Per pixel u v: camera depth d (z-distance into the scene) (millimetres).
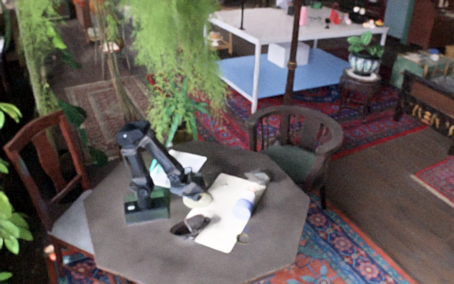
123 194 1671
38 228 2422
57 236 1799
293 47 2743
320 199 2619
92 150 2801
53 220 2499
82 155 3217
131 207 1568
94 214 1548
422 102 3516
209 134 3567
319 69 4604
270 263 1351
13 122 3719
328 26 3882
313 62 4830
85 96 4272
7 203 1181
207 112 2488
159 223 1519
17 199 2669
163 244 1420
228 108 4056
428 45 6327
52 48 5987
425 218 2595
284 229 1506
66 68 5124
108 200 1631
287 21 4106
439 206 2711
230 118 3858
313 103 4233
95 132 3551
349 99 4094
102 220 1519
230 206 1620
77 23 7534
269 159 1946
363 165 3186
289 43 4680
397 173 3089
